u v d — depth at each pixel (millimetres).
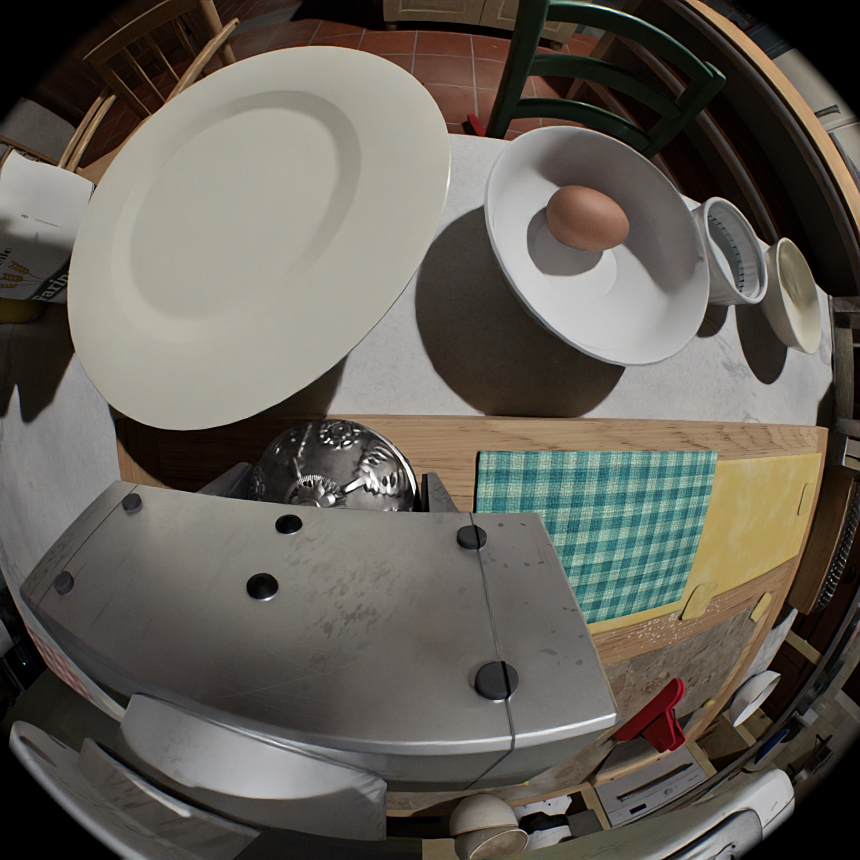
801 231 481
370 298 110
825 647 496
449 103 919
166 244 110
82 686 251
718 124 427
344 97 100
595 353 157
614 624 224
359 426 123
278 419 190
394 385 215
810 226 440
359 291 110
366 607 52
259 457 192
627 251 197
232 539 62
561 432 200
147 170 98
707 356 224
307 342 112
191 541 59
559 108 408
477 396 218
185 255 112
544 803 356
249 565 57
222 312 117
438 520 75
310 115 105
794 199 444
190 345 113
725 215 175
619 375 221
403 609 52
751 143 432
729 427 208
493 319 212
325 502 107
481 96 916
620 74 275
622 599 218
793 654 709
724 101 404
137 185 99
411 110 99
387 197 108
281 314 113
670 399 226
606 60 589
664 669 240
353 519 73
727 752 718
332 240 112
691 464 206
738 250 192
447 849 592
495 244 147
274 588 52
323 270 112
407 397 216
